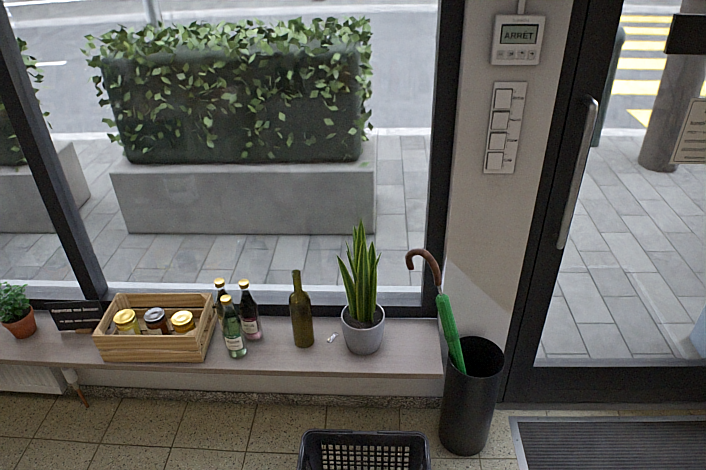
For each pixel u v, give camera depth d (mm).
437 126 1420
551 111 1314
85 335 1815
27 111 1470
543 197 1486
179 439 1949
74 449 1914
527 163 1404
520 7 1162
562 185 1460
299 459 1587
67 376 1941
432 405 2026
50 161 1585
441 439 1894
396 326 1815
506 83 1270
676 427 1903
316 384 2001
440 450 1882
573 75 1276
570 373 1924
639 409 1989
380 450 1704
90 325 1817
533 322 1776
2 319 1724
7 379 1951
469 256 1600
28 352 1748
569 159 1411
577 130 1361
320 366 1671
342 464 1746
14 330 1763
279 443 1928
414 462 1714
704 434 1868
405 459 1857
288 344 1757
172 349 1658
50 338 1805
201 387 2054
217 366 1681
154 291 1923
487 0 1169
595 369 1905
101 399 2115
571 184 1392
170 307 1883
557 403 2029
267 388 2032
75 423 2014
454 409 1732
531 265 1632
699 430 1885
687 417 1940
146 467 1850
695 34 1201
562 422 1952
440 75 1337
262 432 1970
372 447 1903
